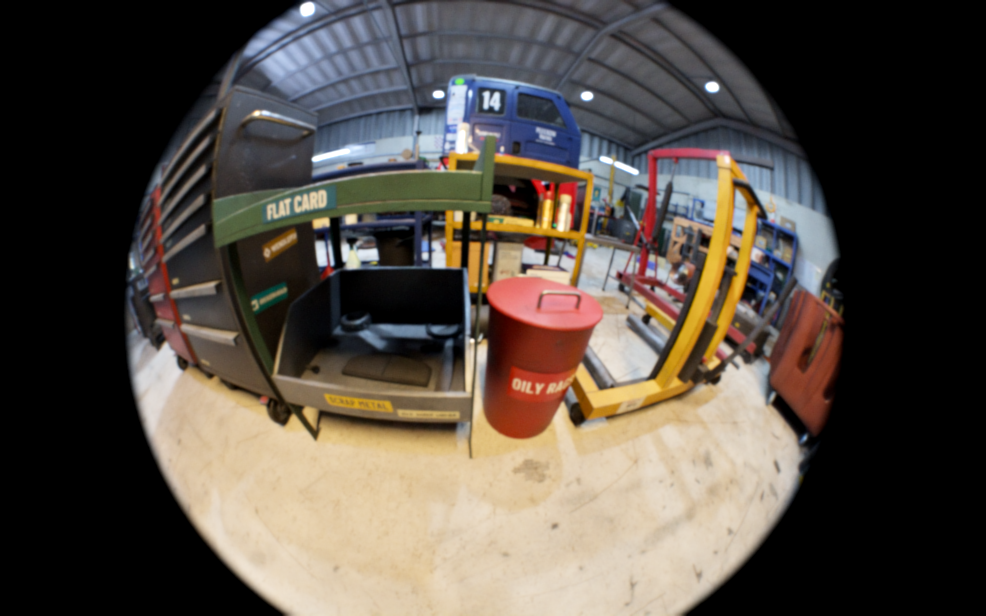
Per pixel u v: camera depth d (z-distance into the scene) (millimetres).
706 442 463
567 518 369
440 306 802
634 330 1257
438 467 503
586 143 6503
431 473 484
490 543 319
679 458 451
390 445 540
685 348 492
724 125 1652
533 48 2506
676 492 341
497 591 194
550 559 268
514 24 1682
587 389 596
